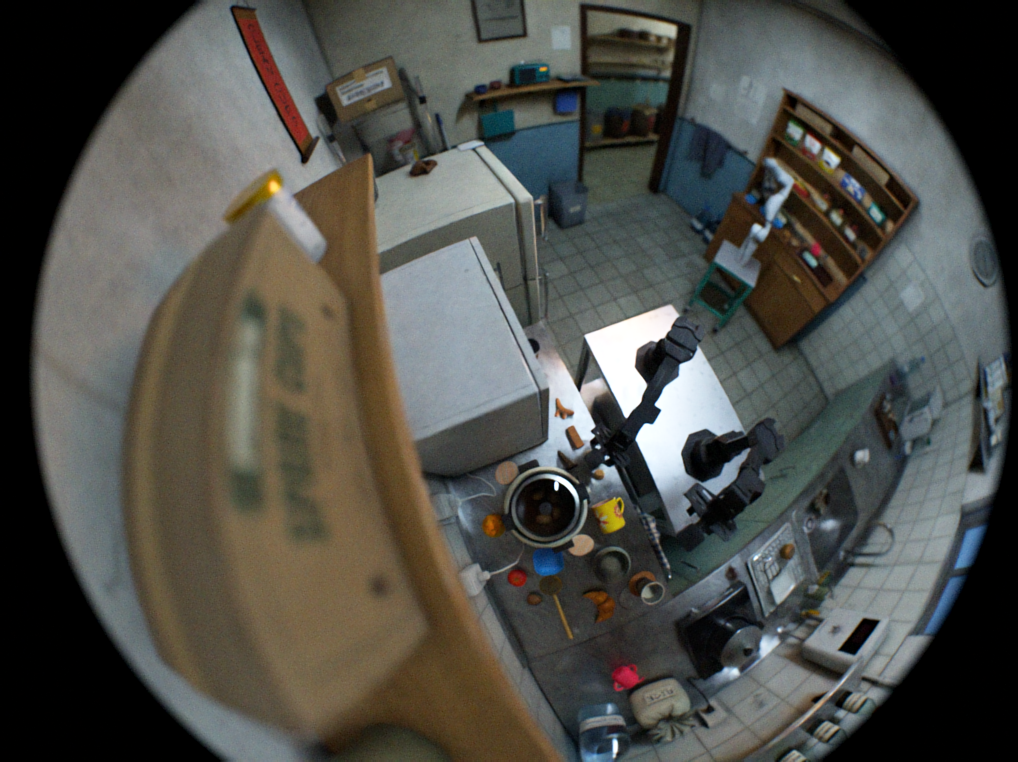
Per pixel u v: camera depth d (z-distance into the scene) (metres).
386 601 0.122
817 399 1.734
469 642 0.138
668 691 0.501
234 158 0.272
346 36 0.723
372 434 0.203
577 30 1.109
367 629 0.094
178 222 0.166
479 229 0.803
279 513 0.088
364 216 0.324
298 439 0.124
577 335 2.172
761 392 1.839
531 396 0.528
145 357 0.092
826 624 0.359
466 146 0.942
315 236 0.284
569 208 2.444
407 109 1.382
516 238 0.889
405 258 0.784
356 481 0.161
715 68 1.227
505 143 1.904
